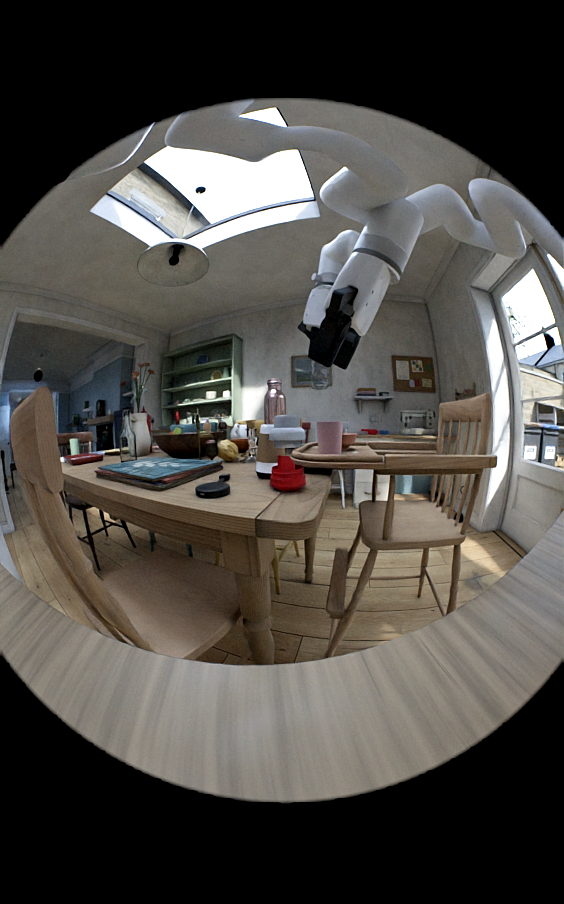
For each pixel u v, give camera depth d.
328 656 0.497
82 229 0.481
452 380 1.870
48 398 0.101
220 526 0.265
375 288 0.200
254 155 0.079
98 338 2.881
